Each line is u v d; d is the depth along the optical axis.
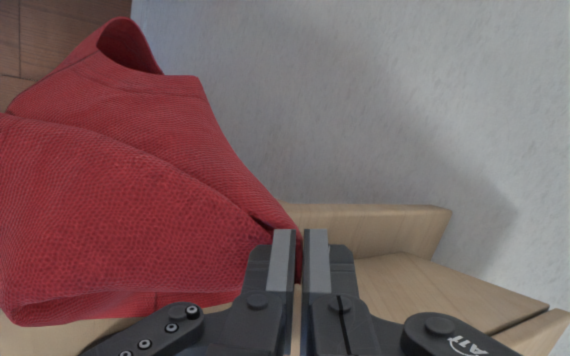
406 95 0.425
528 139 0.349
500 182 0.368
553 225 0.342
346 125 0.484
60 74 0.213
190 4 0.694
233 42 0.621
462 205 0.394
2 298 0.138
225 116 0.655
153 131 0.169
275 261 0.113
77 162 0.141
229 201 0.136
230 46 0.627
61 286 0.131
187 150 0.160
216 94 0.666
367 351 0.080
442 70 0.395
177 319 0.096
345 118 0.484
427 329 0.080
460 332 0.080
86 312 0.174
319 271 0.106
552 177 0.339
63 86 0.204
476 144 0.379
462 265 0.400
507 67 0.355
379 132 0.452
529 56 0.343
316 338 0.085
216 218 0.133
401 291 0.279
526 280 0.360
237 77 0.623
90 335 0.224
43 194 0.140
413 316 0.085
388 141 0.445
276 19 0.550
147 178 0.135
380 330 0.091
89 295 0.171
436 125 0.405
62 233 0.132
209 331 0.100
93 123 0.180
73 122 0.185
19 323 0.148
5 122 0.157
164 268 0.136
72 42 0.812
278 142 0.572
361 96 0.465
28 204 0.142
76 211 0.133
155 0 0.777
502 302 0.282
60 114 0.190
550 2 0.329
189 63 0.715
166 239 0.133
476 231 0.387
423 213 0.359
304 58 0.521
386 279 0.297
